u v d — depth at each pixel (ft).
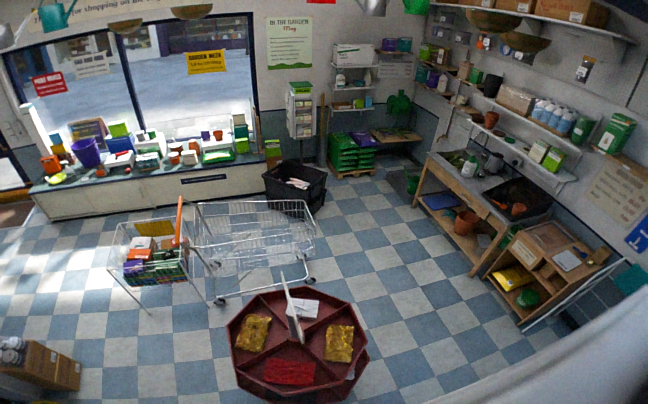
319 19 9.932
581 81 5.341
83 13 7.315
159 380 5.731
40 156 10.110
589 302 6.358
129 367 5.885
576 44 5.562
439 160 9.568
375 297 8.253
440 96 11.562
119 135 10.467
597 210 6.130
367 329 7.365
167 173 10.140
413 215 11.351
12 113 8.472
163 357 6.285
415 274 8.966
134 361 6.054
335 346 4.069
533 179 8.080
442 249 9.861
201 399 5.471
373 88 11.672
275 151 12.334
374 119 13.687
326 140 13.123
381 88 12.644
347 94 12.449
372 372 6.307
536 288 7.878
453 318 7.578
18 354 3.837
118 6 7.602
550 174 6.723
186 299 7.892
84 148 9.637
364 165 13.342
